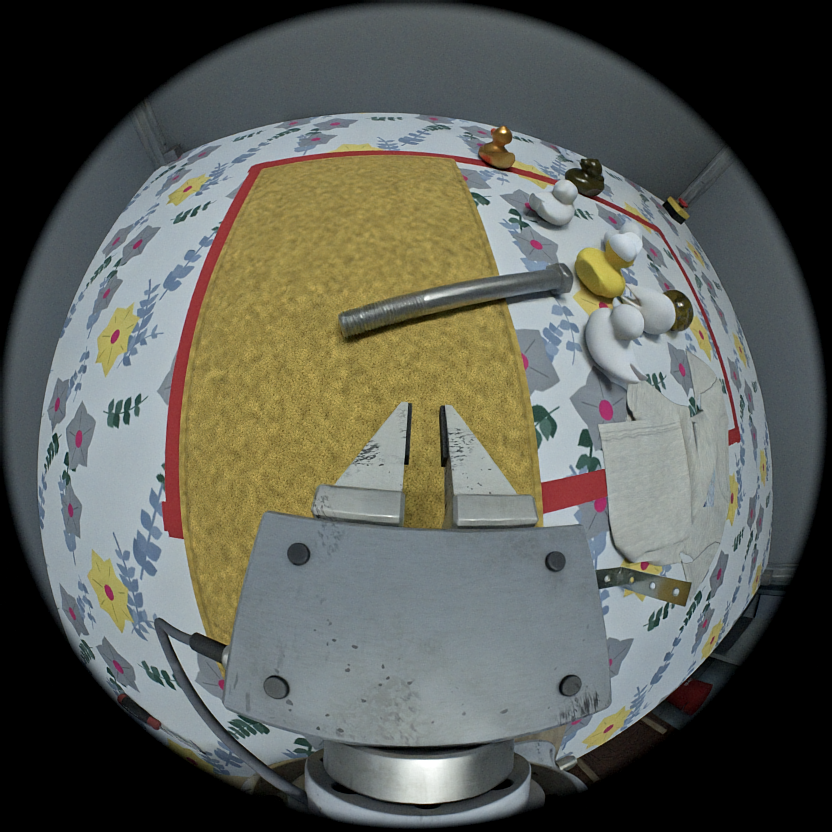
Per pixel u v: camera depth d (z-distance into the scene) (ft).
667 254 1.280
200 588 0.564
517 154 1.275
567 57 0.575
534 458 0.771
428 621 0.180
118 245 0.807
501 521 0.280
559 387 0.851
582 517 0.760
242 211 0.884
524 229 1.028
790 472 0.808
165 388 0.698
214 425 0.686
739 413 1.046
